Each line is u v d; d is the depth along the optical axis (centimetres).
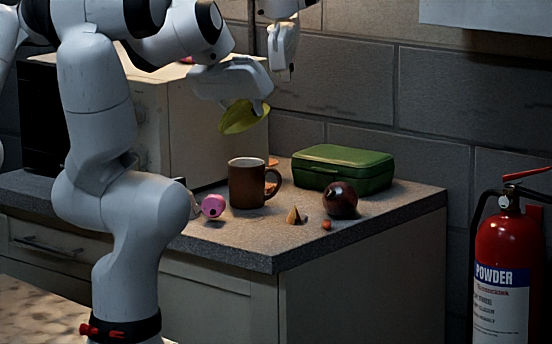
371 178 305.2
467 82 303.3
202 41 260.0
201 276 287.3
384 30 314.8
